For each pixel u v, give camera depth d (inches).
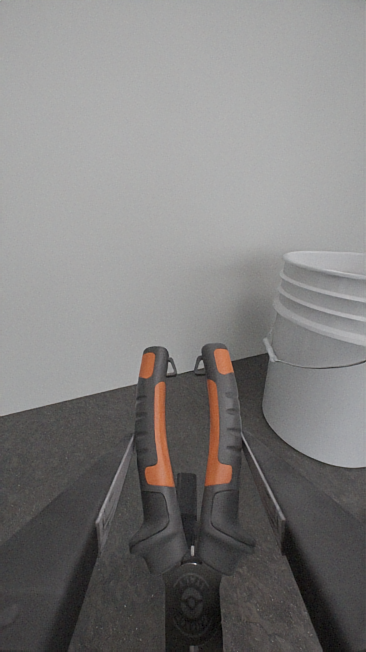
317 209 28.36
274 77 20.90
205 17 17.48
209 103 19.69
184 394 26.28
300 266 16.13
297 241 29.03
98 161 18.24
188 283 25.32
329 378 16.57
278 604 12.26
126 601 12.21
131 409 24.07
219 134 20.90
